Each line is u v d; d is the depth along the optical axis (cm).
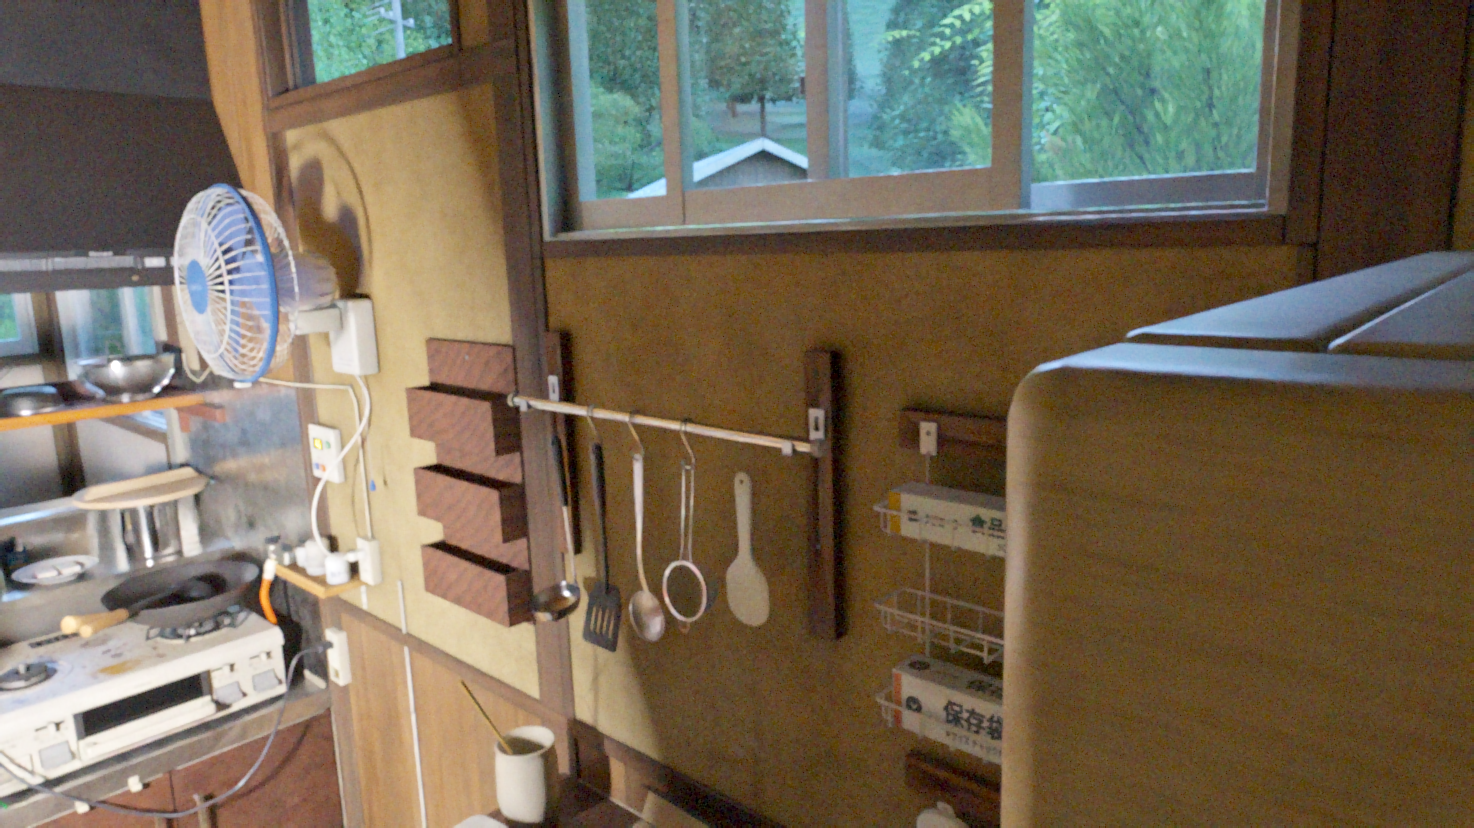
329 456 214.8
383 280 189.5
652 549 144.7
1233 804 16.8
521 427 163.0
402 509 199.0
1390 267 49.1
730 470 130.6
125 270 234.5
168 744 218.9
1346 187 76.6
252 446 252.1
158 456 311.6
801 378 119.4
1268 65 86.4
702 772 144.7
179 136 224.8
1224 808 17.0
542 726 173.2
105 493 258.8
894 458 111.6
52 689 207.6
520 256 155.6
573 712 165.8
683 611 142.0
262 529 256.4
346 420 210.9
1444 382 14.8
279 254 181.9
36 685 209.8
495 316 164.2
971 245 100.2
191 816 219.1
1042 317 96.5
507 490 162.1
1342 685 15.4
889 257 107.8
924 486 104.2
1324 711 15.6
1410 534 14.4
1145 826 18.0
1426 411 14.3
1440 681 14.4
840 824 126.6
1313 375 16.0
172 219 214.6
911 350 107.7
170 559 261.6
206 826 218.4
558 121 149.9
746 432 117.0
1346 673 15.3
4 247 189.6
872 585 116.7
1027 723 19.5
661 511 141.9
